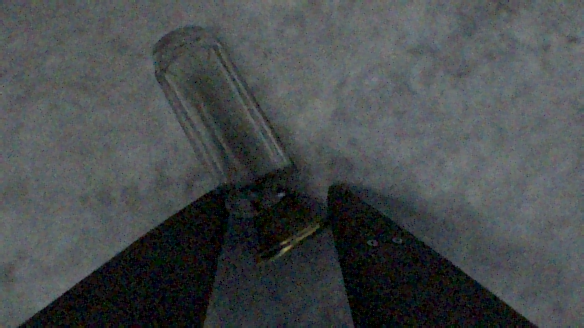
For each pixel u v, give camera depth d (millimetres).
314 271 155
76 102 160
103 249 153
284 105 163
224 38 166
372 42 167
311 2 169
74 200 155
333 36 167
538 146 164
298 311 153
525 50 169
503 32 170
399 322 75
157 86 162
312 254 156
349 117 163
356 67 166
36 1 165
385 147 162
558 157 164
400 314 77
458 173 161
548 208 161
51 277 152
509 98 166
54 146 158
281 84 164
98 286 84
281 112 162
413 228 158
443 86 166
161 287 84
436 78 166
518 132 164
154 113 161
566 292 157
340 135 162
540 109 166
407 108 164
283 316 152
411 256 98
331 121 163
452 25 169
